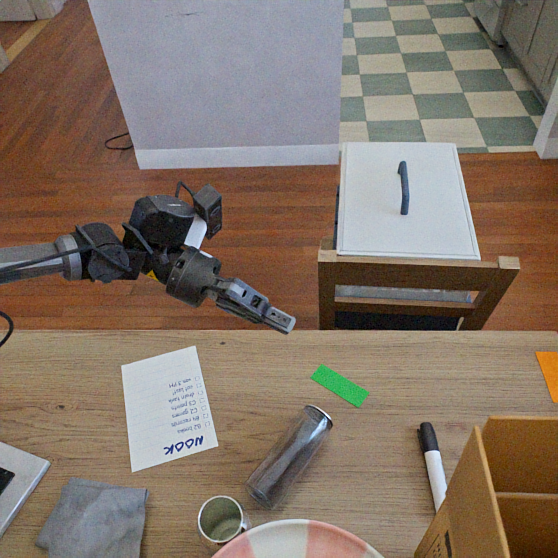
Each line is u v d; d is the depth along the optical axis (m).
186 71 2.279
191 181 2.577
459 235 1.111
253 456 0.779
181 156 2.610
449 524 0.489
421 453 0.765
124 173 2.667
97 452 0.800
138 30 2.152
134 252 0.614
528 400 0.813
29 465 0.778
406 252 1.086
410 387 0.843
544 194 2.323
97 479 0.770
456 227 1.129
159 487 0.755
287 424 0.812
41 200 2.548
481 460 0.366
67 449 0.807
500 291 0.996
